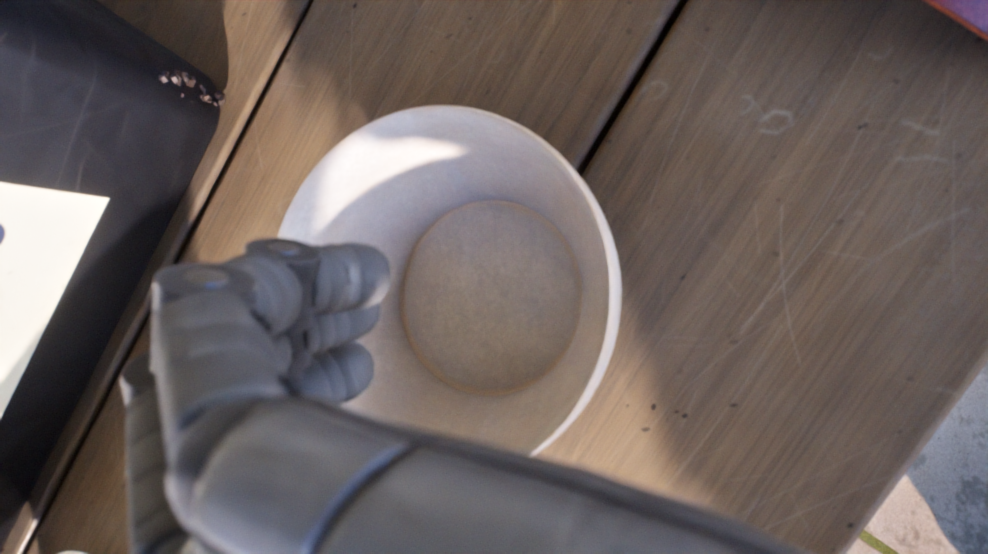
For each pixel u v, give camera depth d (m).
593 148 0.239
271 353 0.092
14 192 0.225
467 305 0.243
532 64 0.242
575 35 0.237
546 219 0.234
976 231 0.195
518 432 0.212
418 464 0.066
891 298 0.202
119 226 0.269
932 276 0.198
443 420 0.228
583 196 0.185
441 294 0.246
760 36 0.217
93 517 0.302
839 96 0.209
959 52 0.198
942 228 0.198
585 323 0.220
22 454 0.293
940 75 0.200
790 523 0.208
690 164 0.223
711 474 0.217
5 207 0.225
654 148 0.227
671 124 0.225
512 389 0.236
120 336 0.301
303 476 0.066
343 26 0.269
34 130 0.220
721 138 0.220
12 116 0.212
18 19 0.200
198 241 0.289
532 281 0.235
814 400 0.208
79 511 0.305
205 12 0.292
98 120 0.236
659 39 0.232
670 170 0.225
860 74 0.207
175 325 0.094
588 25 0.236
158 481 0.095
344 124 0.267
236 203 0.283
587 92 0.235
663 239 0.224
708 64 0.222
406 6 0.260
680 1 0.229
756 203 0.215
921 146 0.201
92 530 0.302
